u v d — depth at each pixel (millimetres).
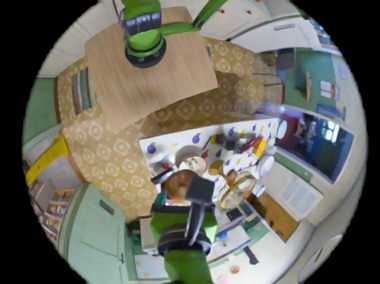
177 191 210
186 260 55
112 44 189
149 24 103
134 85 323
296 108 1502
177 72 363
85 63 445
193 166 616
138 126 1074
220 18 420
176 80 377
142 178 1362
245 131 664
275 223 2307
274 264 644
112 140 1002
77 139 760
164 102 400
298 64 968
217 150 636
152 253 1051
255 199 3418
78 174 889
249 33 557
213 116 1372
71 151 746
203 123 1363
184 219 118
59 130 524
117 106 329
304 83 1070
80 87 553
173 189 215
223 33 687
